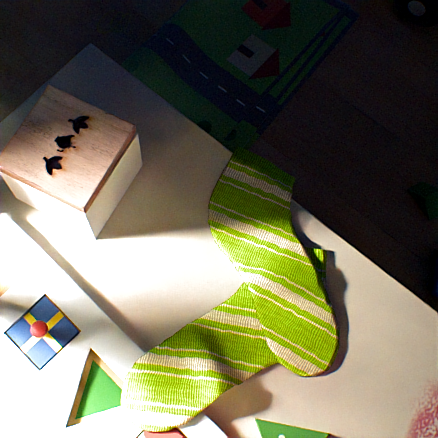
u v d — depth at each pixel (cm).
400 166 133.5
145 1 147.9
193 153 64.9
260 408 55.9
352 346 58.0
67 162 55.3
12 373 55.6
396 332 58.6
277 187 63.3
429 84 141.1
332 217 128.9
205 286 59.8
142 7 147.3
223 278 60.1
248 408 55.8
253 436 55.0
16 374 55.6
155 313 58.8
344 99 139.2
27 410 55.4
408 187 131.7
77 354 56.3
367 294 59.8
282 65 139.0
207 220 62.3
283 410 55.8
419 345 58.2
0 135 65.3
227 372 55.7
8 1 147.1
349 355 57.7
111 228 61.8
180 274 60.2
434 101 139.5
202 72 137.8
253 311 58.6
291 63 139.3
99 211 58.3
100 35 144.2
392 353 57.9
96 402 55.4
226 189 63.1
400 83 141.0
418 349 58.0
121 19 145.9
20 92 138.3
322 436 54.5
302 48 140.7
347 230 128.0
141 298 59.3
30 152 55.6
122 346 56.6
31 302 57.9
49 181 54.6
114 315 58.6
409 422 55.7
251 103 135.3
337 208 129.7
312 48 141.6
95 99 67.0
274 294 58.1
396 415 55.9
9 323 57.2
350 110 138.2
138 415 54.1
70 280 58.8
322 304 58.7
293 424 55.4
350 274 60.5
